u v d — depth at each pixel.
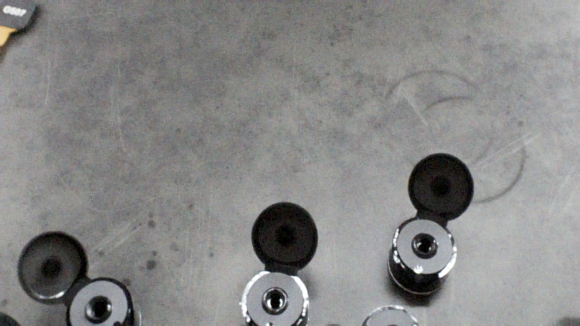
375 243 0.383
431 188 0.366
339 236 0.385
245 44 0.448
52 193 0.399
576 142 0.411
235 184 0.401
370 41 0.448
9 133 0.419
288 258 0.354
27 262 0.340
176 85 0.434
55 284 0.346
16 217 0.393
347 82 0.433
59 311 0.367
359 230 0.386
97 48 0.448
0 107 0.428
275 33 0.452
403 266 0.354
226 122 0.421
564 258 0.377
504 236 0.384
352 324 0.362
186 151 0.411
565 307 0.365
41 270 0.344
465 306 0.365
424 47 0.445
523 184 0.399
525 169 0.403
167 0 0.466
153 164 0.408
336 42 0.448
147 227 0.389
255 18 0.458
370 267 0.376
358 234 0.385
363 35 0.450
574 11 0.458
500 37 0.448
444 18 0.456
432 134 0.415
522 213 0.390
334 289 0.371
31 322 0.364
